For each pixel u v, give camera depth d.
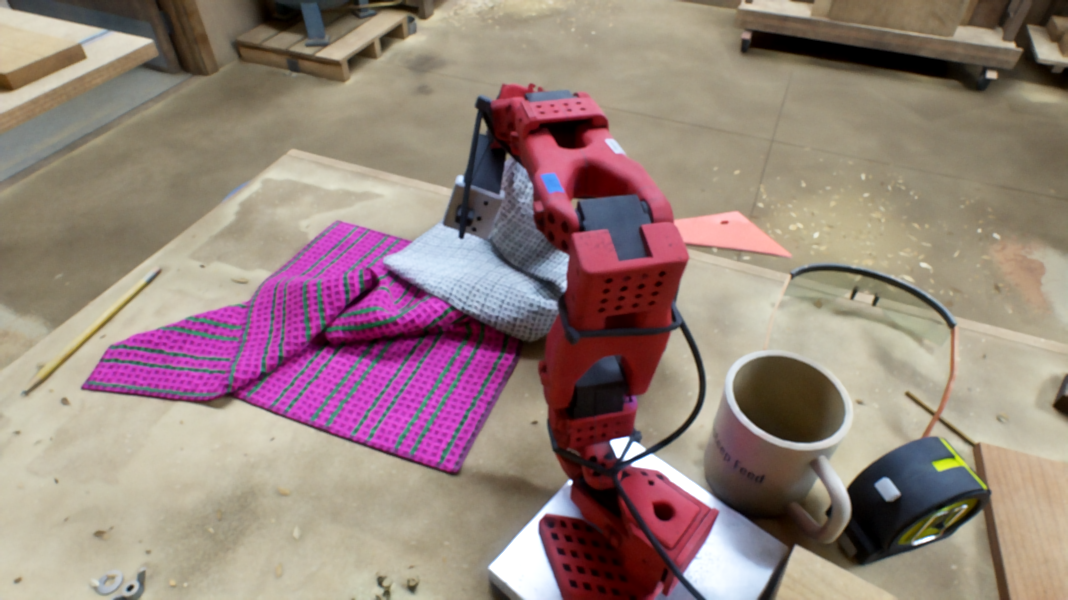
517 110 0.392
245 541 0.459
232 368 0.552
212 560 0.449
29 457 0.507
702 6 3.581
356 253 0.684
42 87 0.689
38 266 1.958
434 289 0.591
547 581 0.423
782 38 3.272
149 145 2.466
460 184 0.448
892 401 0.555
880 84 2.908
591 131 0.378
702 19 3.444
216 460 0.507
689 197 2.256
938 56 2.808
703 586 0.422
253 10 3.039
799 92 2.843
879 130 2.608
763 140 2.542
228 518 0.472
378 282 0.594
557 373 0.348
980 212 2.211
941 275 1.973
